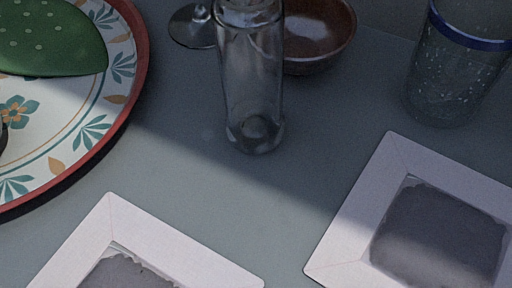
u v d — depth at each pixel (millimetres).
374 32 456
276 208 347
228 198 353
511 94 405
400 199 344
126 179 366
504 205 339
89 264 324
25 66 426
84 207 352
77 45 444
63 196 359
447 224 323
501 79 415
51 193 360
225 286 311
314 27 436
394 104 402
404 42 446
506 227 331
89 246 331
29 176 366
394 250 317
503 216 335
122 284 304
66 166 370
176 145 384
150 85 424
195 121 398
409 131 385
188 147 382
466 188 348
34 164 372
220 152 378
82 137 386
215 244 332
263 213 345
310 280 314
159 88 421
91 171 371
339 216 338
